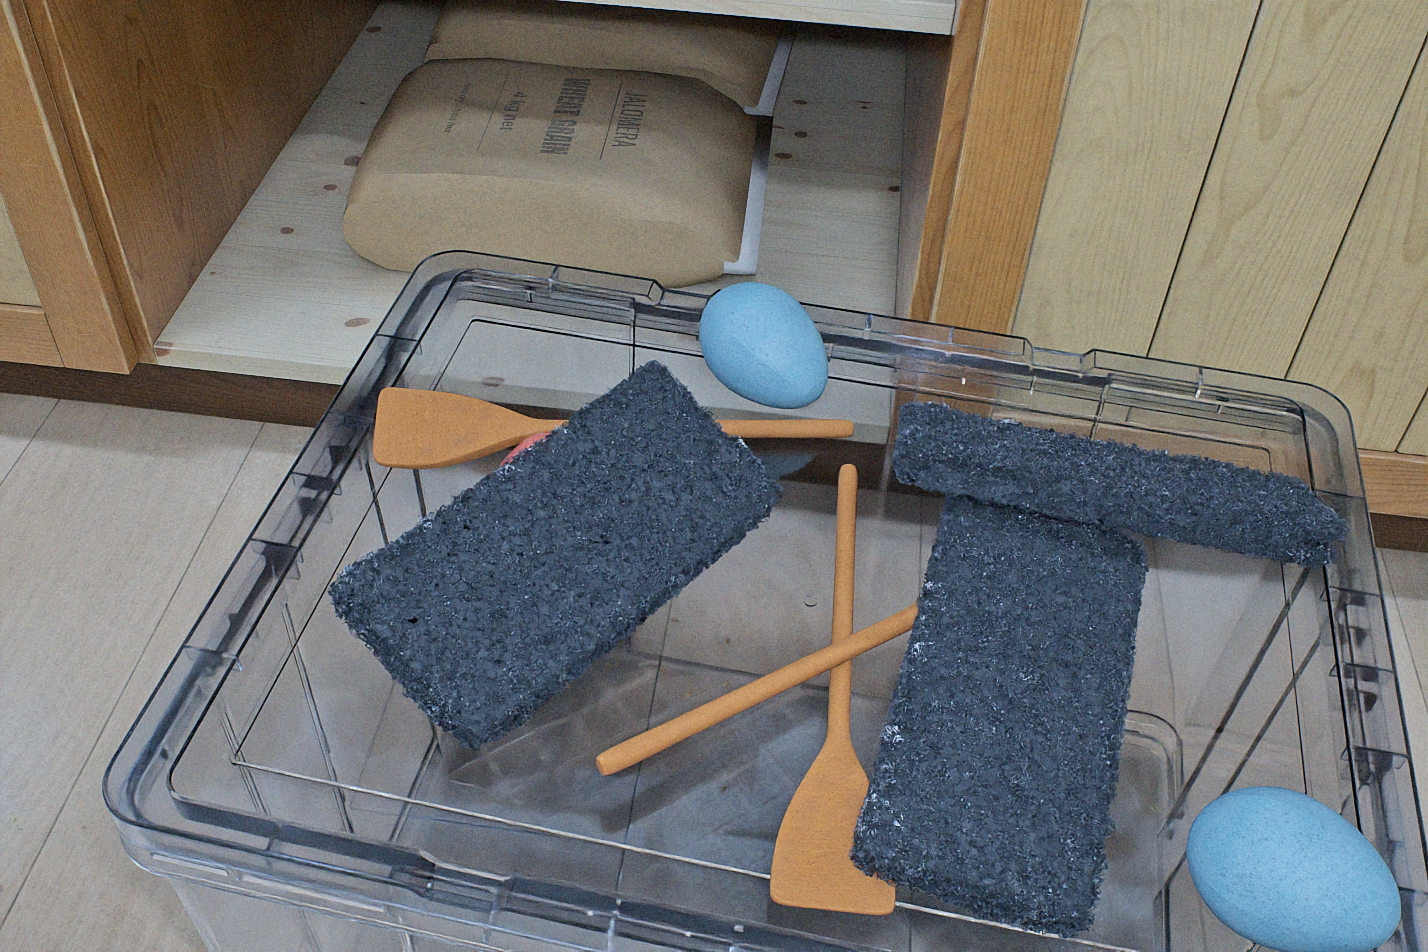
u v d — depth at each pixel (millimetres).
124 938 851
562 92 1179
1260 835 499
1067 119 826
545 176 1089
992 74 806
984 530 629
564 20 1277
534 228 1107
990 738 556
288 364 1071
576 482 634
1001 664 583
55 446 1164
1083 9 771
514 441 706
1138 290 904
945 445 629
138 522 1104
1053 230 881
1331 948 489
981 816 533
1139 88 806
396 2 1506
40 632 1021
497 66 1210
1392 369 921
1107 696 578
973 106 822
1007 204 866
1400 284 874
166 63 1045
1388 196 832
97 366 1072
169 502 1121
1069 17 776
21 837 899
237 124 1183
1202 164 835
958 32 812
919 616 596
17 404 1200
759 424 715
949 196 890
